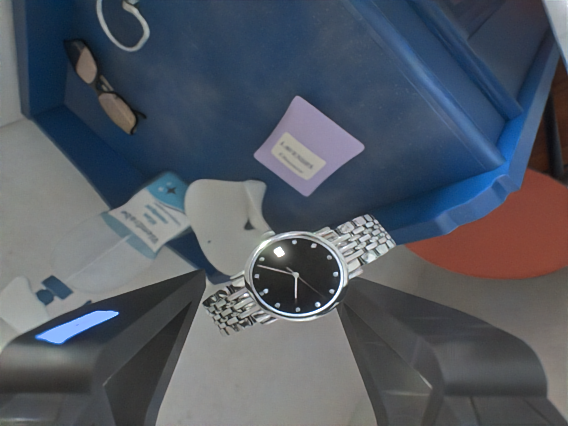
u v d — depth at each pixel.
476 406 0.063
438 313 0.086
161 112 0.417
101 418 0.069
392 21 0.261
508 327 0.636
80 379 0.065
